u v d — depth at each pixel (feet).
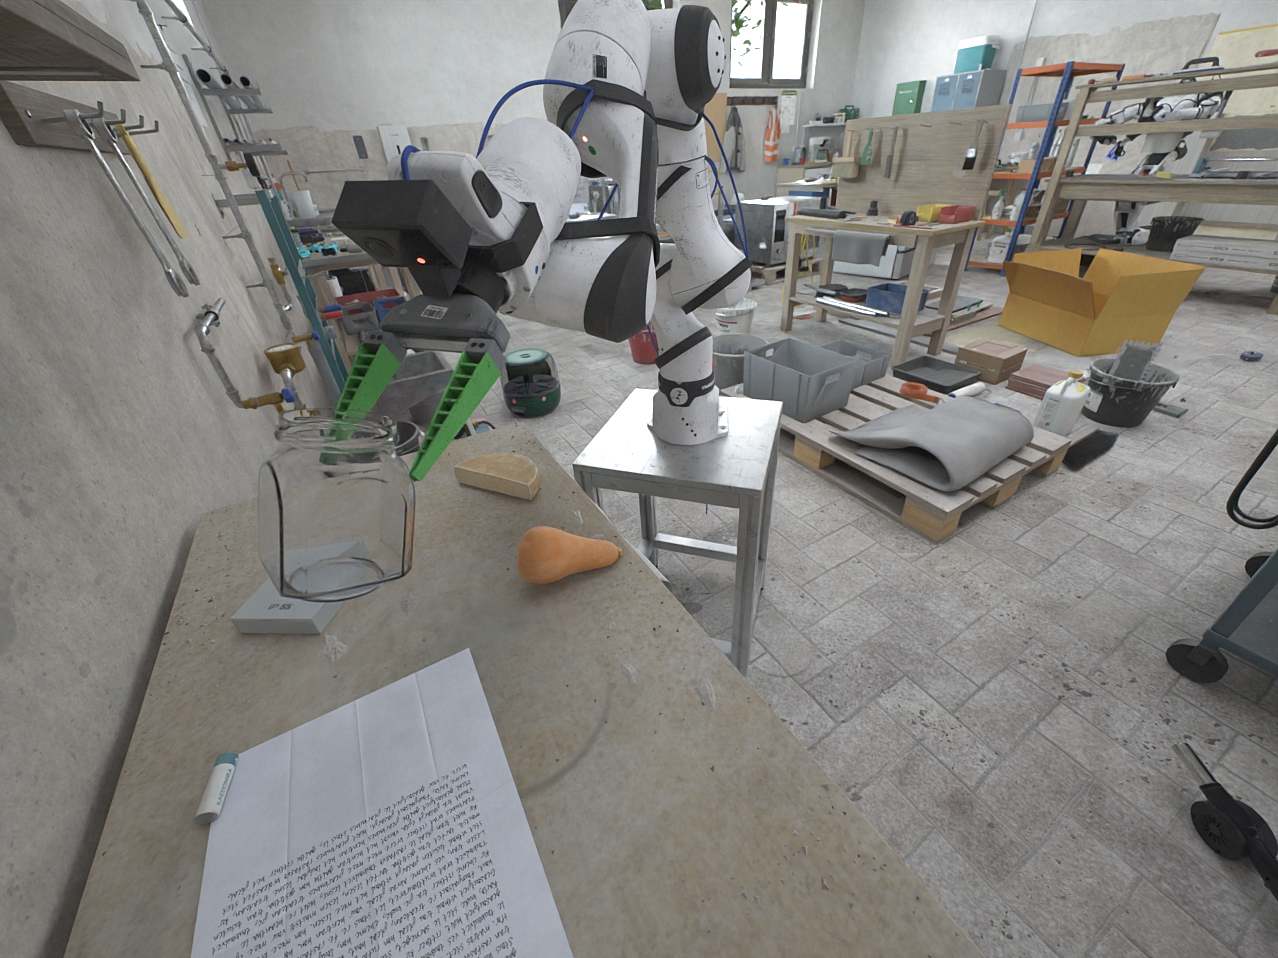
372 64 15.832
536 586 1.881
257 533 2.247
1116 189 12.817
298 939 1.046
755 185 25.043
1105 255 10.711
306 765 1.352
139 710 1.618
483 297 1.224
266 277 5.726
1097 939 2.751
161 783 1.336
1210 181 11.345
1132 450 6.843
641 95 1.757
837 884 1.082
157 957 1.037
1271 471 6.281
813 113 24.937
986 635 4.448
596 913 1.061
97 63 1.725
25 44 1.447
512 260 1.240
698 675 1.529
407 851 1.170
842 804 1.212
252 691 1.560
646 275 1.580
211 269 4.480
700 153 2.546
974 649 4.334
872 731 3.779
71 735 1.337
